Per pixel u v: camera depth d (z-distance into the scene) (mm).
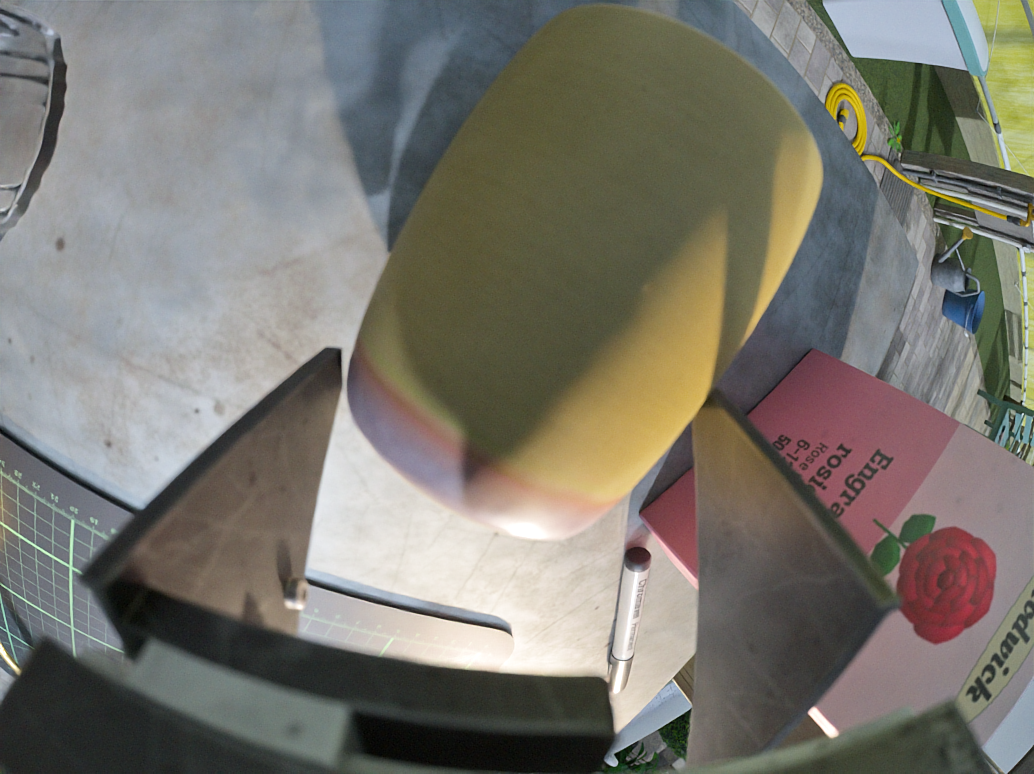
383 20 104
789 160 70
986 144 1565
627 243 70
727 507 87
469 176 78
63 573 117
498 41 118
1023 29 668
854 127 1323
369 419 89
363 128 116
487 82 122
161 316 112
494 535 188
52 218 84
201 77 91
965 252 2090
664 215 69
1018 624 75
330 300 131
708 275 73
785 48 1101
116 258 99
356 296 134
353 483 156
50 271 89
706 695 76
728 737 63
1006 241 1343
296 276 125
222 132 100
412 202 129
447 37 112
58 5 52
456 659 211
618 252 70
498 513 86
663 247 70
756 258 76
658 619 268
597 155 68
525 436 79
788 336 211
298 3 92
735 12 136
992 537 103
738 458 85
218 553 54
